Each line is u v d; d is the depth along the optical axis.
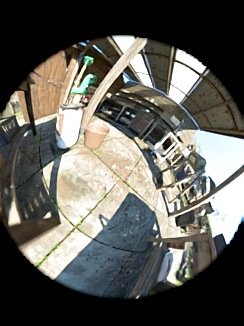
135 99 1.588
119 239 0.285
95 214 0.370
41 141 0.275
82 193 0.416
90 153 0.672
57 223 0.117
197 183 1.659
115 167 0.748
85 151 0.649
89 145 0.645
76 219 0.261
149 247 0.240
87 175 0.525
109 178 0.626
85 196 0.417
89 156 0.644
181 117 1.079
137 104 1.727
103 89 0.271
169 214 0.684
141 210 0.575
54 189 0.272
